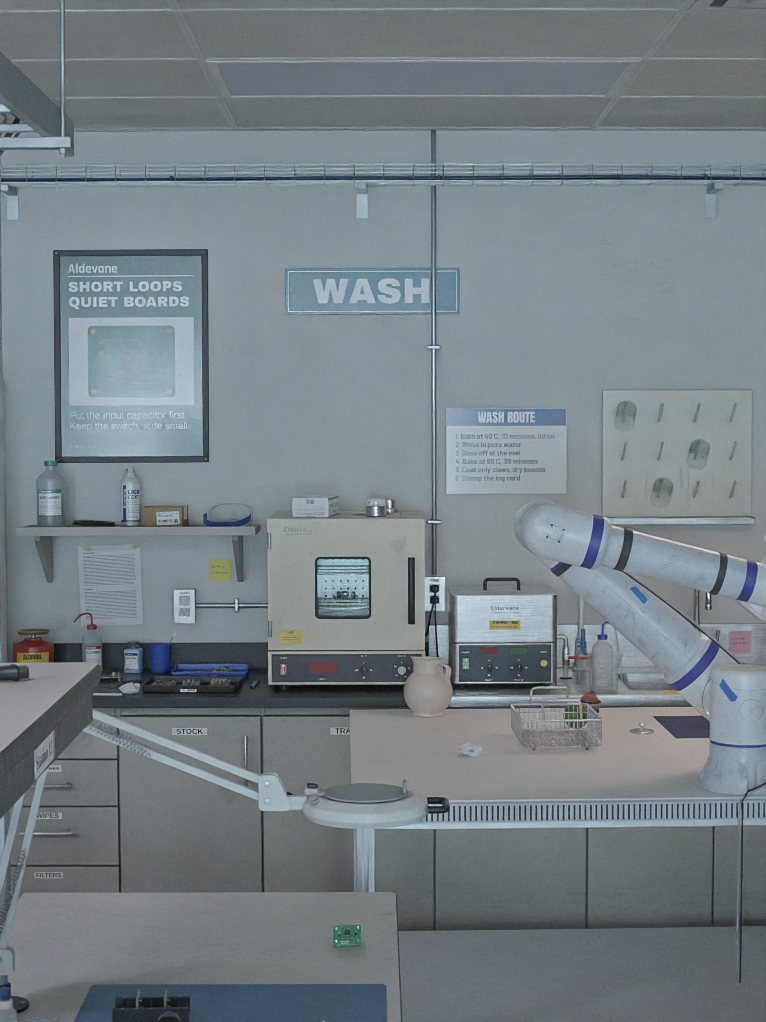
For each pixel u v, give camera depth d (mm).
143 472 6322
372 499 5853
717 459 6315
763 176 6247
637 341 6310
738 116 5992
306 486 6329
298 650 5820
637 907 5762
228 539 6336
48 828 5737
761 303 6306
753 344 6313
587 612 6358
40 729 2258
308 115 5967
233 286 6291
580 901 5760
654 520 6266
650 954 5216
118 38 4717
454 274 6290
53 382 6304
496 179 6148
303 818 5740
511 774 4491
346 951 3292
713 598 6358
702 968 5079
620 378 6317
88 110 5840
